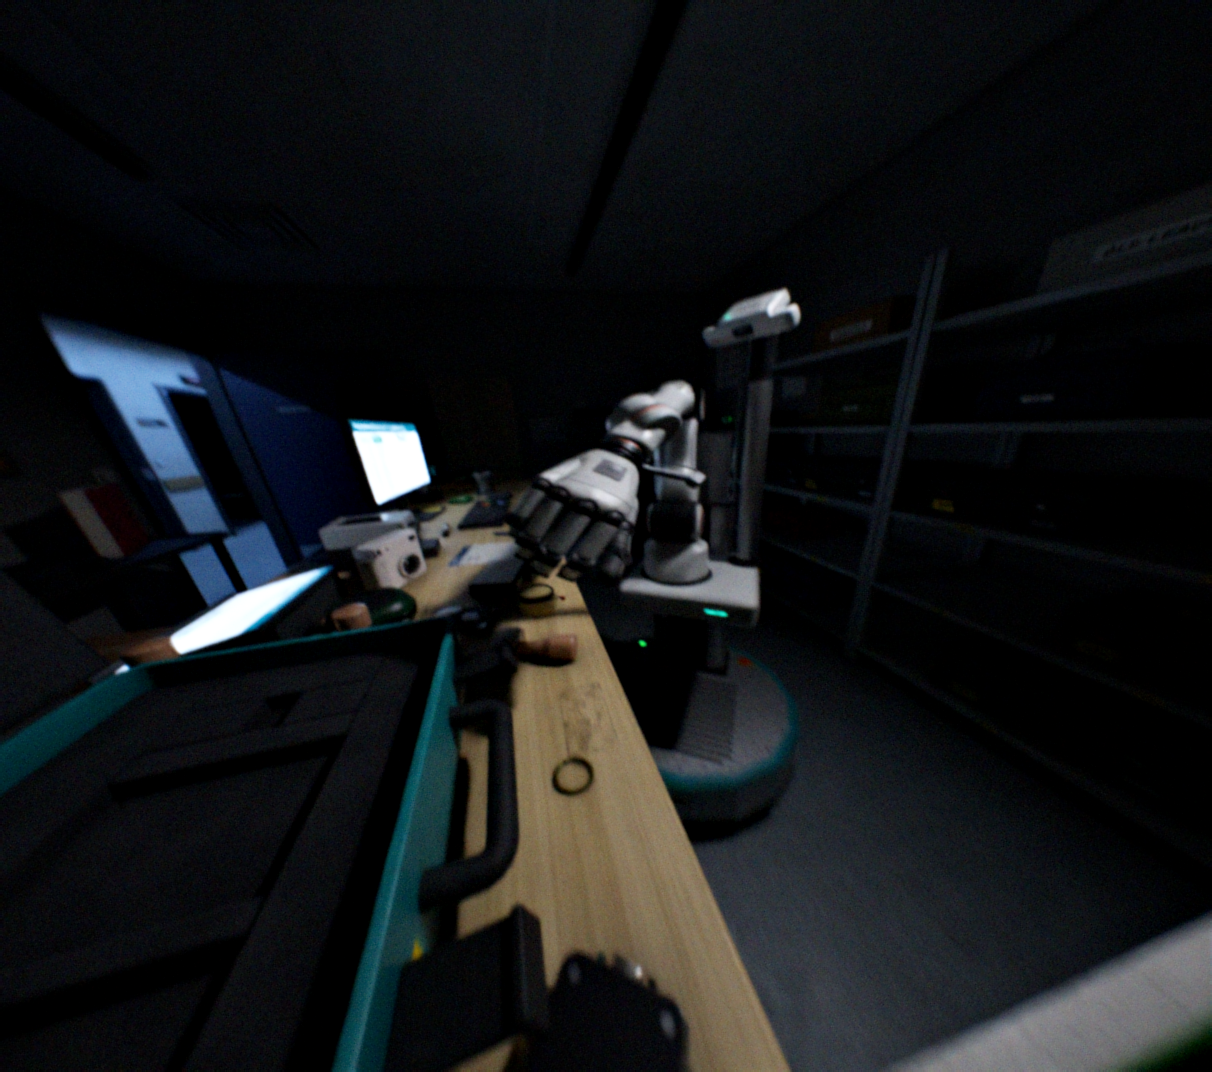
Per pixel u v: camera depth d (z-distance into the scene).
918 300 1.046
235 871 0.205
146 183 1.439
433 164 1.419
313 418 2.581
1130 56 0.953
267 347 2.504
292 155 1.339
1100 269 0.786
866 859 0.830
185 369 3.938
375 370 2.561
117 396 3.197
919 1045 0.583
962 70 1.143
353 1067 0.114
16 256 1.443
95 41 0.937
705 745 0.909
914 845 0.852
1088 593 1.187
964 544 1.502
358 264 2.187
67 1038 0.149
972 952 0.679
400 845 0.176
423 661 0.364
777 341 2.290
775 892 0.781
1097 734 0.882
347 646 0.378
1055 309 0.862
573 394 3.045
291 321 2.483
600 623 1.898
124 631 1.591
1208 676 0.720
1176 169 0.918
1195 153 0.890
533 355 2.878
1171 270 0.657
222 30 0.927
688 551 0.817
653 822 0.255
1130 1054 0.181
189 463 3.789
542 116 1.227
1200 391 0.714
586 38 0.992
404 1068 0.127
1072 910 0.729
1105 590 1.150
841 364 1.587
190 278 2.252
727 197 1.725
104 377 3.118
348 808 0.222
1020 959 0.668
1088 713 0.894
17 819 0.226
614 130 1.269
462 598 0.624
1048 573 1.271
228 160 1.344
